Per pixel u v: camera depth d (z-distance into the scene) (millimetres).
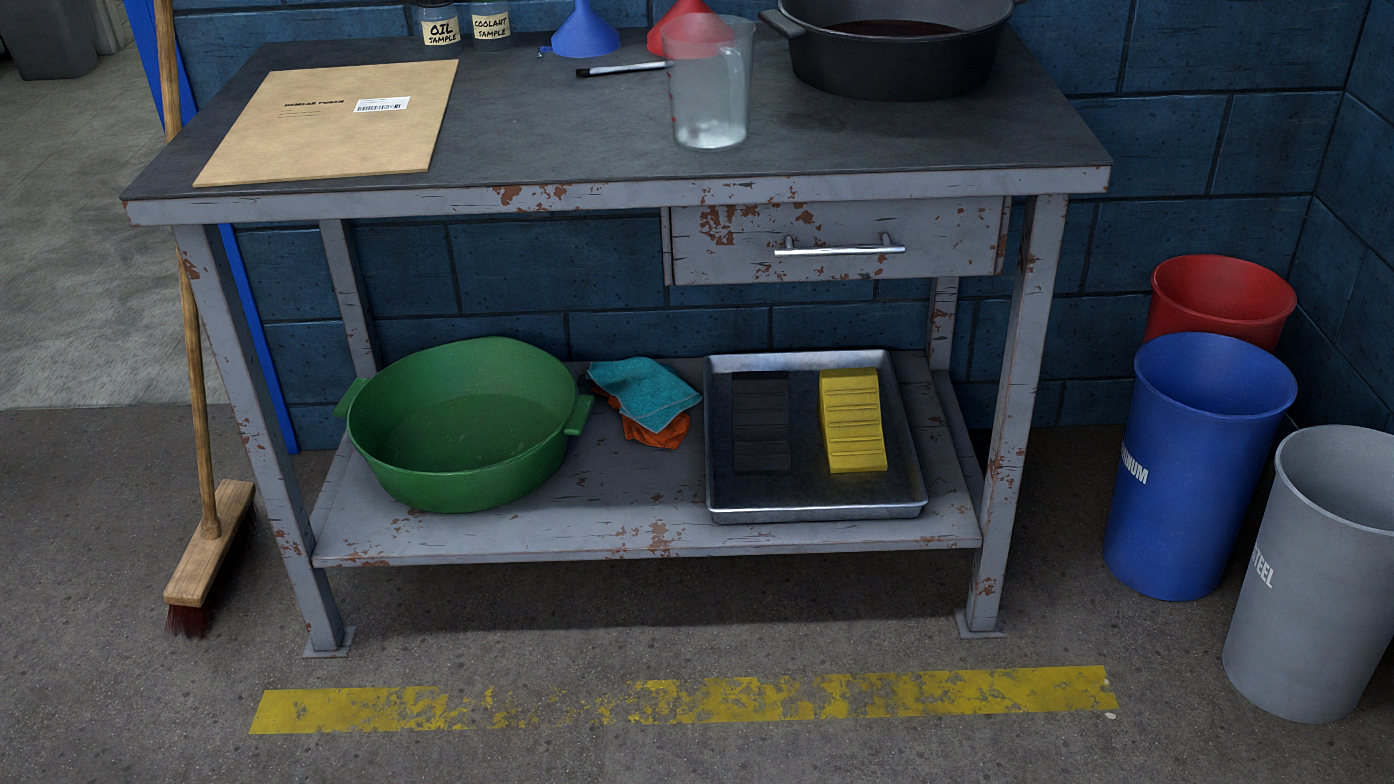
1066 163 1388
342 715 1819
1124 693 1803
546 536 1829
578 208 1419
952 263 1514
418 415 2106
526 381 2126
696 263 1510
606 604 2004
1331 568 1562
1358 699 1743
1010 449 1685
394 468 1812
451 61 1757
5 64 4630
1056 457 2299
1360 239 1933
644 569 2073
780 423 1963
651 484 1927
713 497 1883
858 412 1965
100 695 1867
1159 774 1677
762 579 2042
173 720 1820
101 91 4307
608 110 1576
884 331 2239
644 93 1626
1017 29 1892
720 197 1412
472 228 2098
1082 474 2252
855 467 1924
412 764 1738
